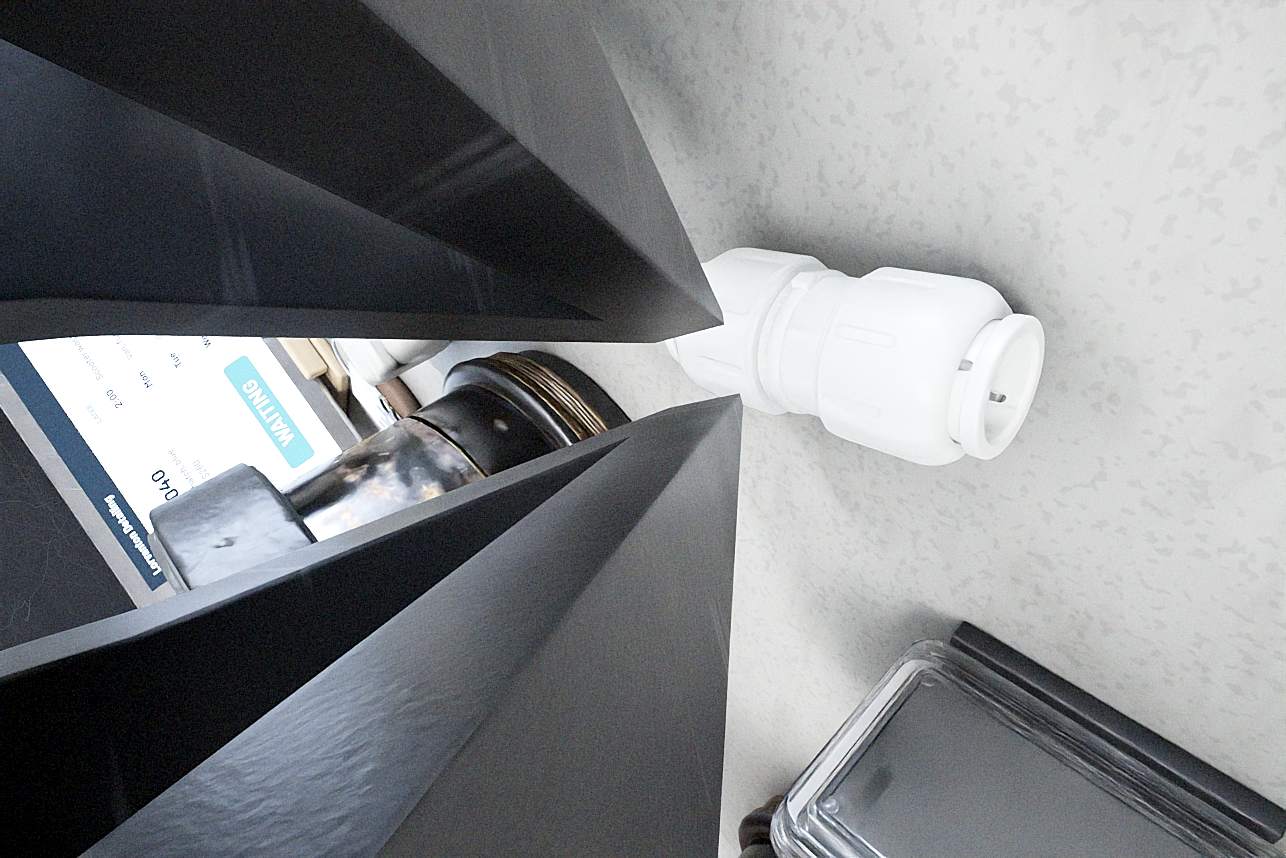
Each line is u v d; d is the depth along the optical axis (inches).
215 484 7.04
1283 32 2.87
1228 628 4.30
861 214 4.68
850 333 4.09
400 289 2.22
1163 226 3.50
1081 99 3.47
